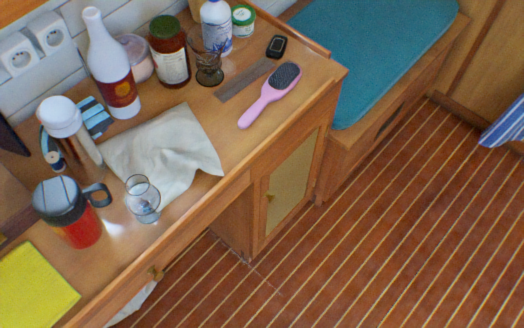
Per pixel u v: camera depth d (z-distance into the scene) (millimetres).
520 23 1608
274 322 1609
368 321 1615
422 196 1862
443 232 1785
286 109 1121
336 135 1448
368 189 1874
